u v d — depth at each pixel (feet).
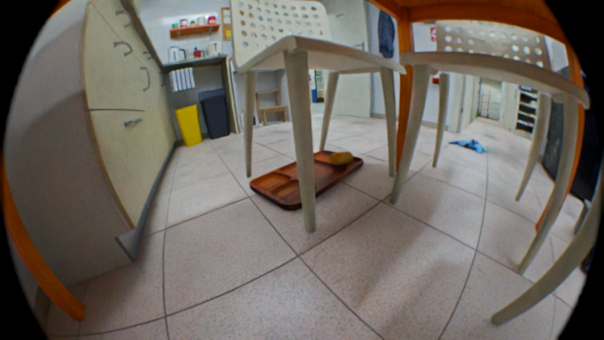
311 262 1.180
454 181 1.943
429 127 5.516
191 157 4.015
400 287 0.889
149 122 2.237
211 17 4.277
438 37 1.364
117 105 1.063
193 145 5.425
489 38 0.892
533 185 1.405
